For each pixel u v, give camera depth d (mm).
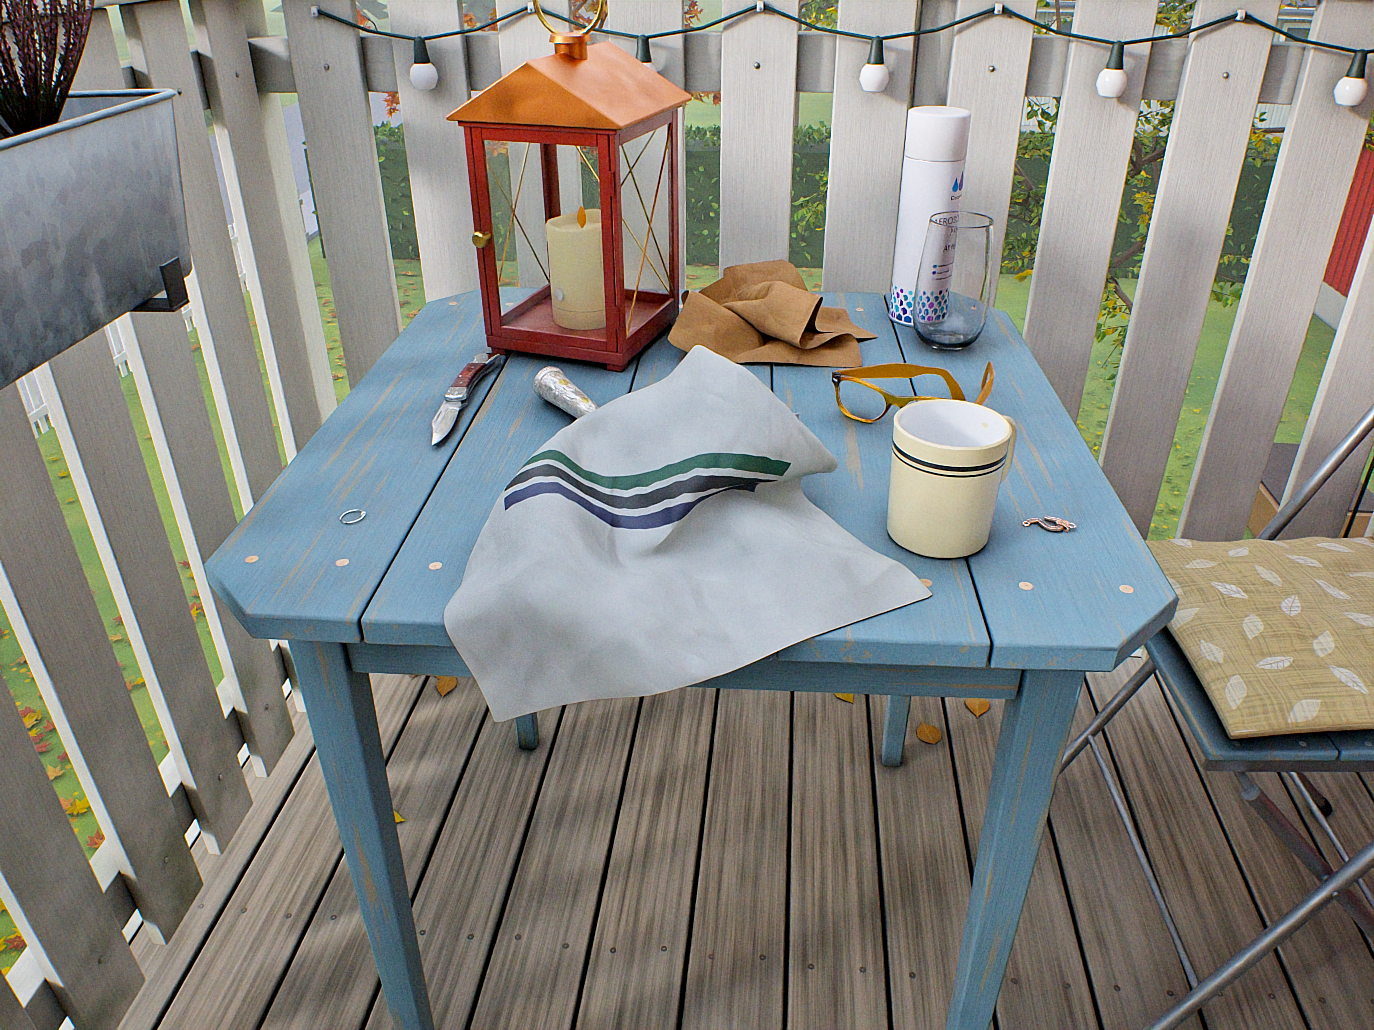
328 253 1446
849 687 748
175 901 1223
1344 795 1469
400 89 1317
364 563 734
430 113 1329
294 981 1230
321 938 1284
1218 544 1174
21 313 665
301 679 779
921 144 1044
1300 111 1209
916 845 1408
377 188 1391
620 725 1626
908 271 1114
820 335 1060
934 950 1263
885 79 1214
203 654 1269
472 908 1325
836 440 897
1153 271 1331
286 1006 1201
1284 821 941
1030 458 865
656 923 1303
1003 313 1178
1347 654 972
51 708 1013
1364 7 1143
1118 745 1571
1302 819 1440
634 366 1049
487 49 1300
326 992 1217
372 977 1236
